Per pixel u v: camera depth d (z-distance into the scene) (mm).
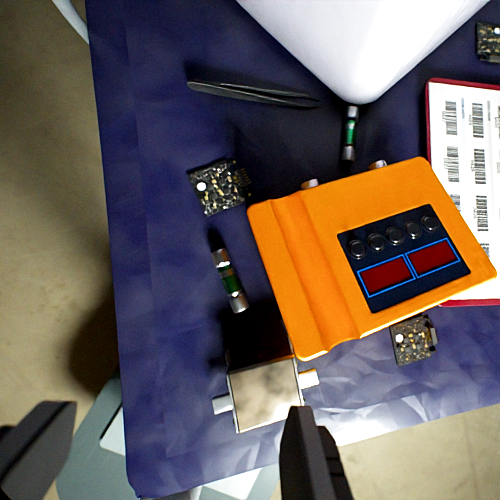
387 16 154
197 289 210
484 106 261
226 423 207
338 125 243
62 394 807
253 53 232
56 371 808
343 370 227
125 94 210
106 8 212
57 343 813
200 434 203
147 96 213
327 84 230
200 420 203
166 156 212
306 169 234
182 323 206
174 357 203
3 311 794
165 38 219
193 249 211
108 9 213
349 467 953
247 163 224
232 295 203
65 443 70
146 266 204
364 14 160
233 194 218
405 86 259
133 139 209
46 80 859
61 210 840
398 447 993
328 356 226
